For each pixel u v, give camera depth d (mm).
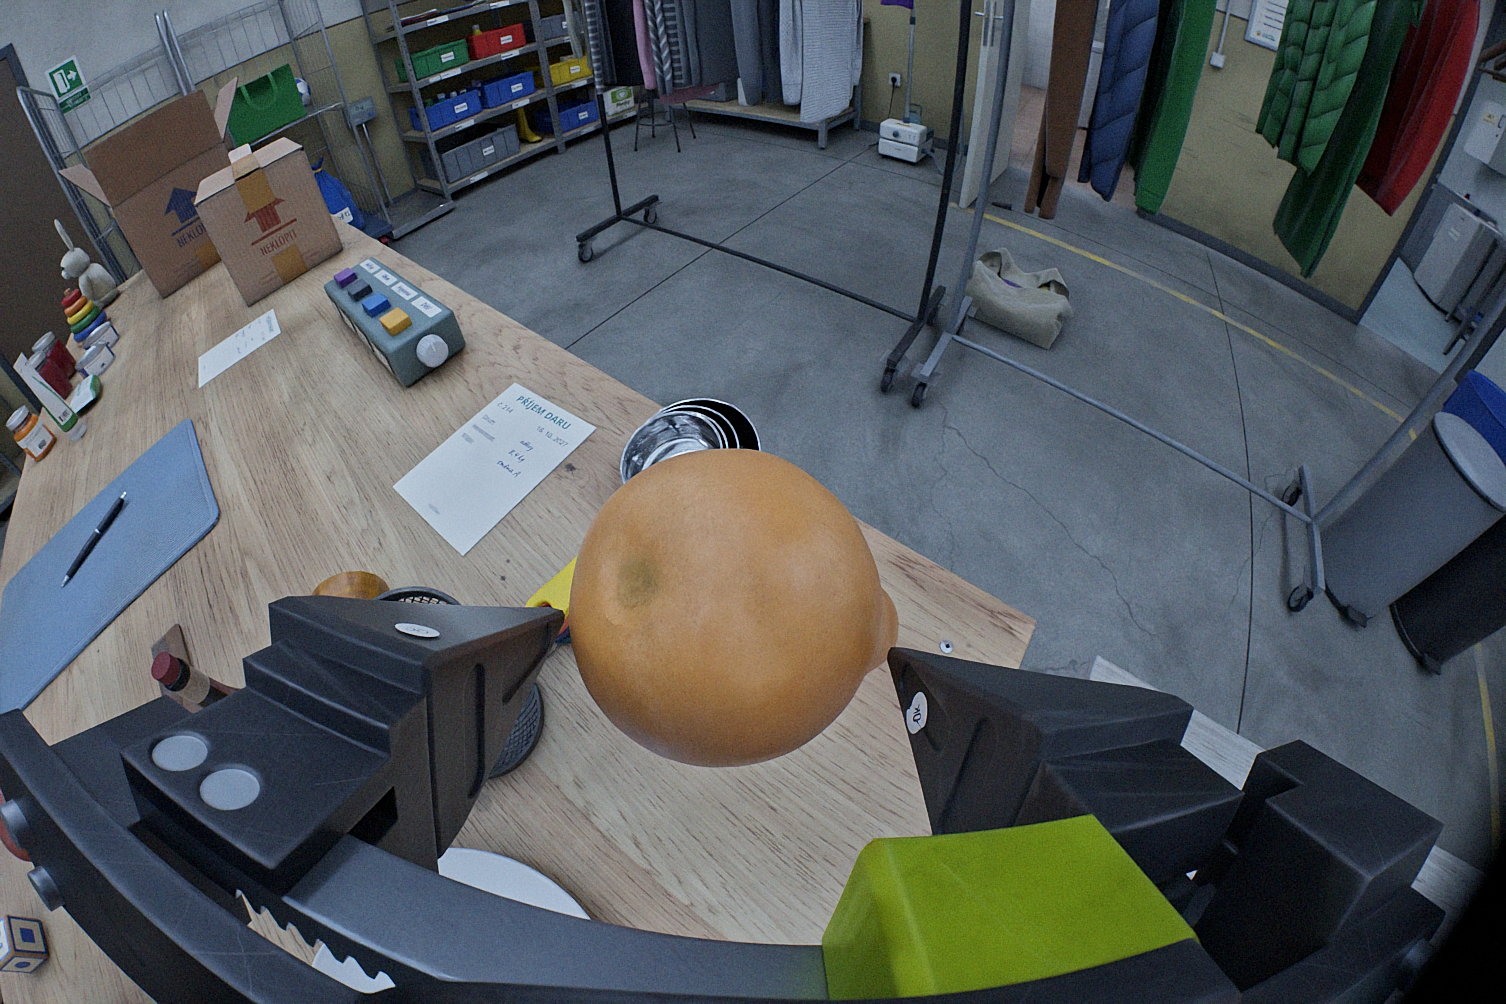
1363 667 485
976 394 1513
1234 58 1384
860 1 1276
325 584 282
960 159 2682
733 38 1447
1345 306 1386
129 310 888
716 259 2268
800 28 1112
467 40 2890
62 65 1378
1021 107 4179
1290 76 463
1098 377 1474
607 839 212
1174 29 575
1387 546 492
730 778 230
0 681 239
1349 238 1241
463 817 58
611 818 220
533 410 454
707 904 181
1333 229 452
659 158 3340
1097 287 1851
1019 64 2311
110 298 973
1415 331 1177
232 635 308
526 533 364
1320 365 1246
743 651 76
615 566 96
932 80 2912
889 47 2974
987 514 1204
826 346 1769
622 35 1579
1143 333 1598
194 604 328
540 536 361
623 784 234
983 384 1539
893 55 2993
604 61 1605
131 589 333
